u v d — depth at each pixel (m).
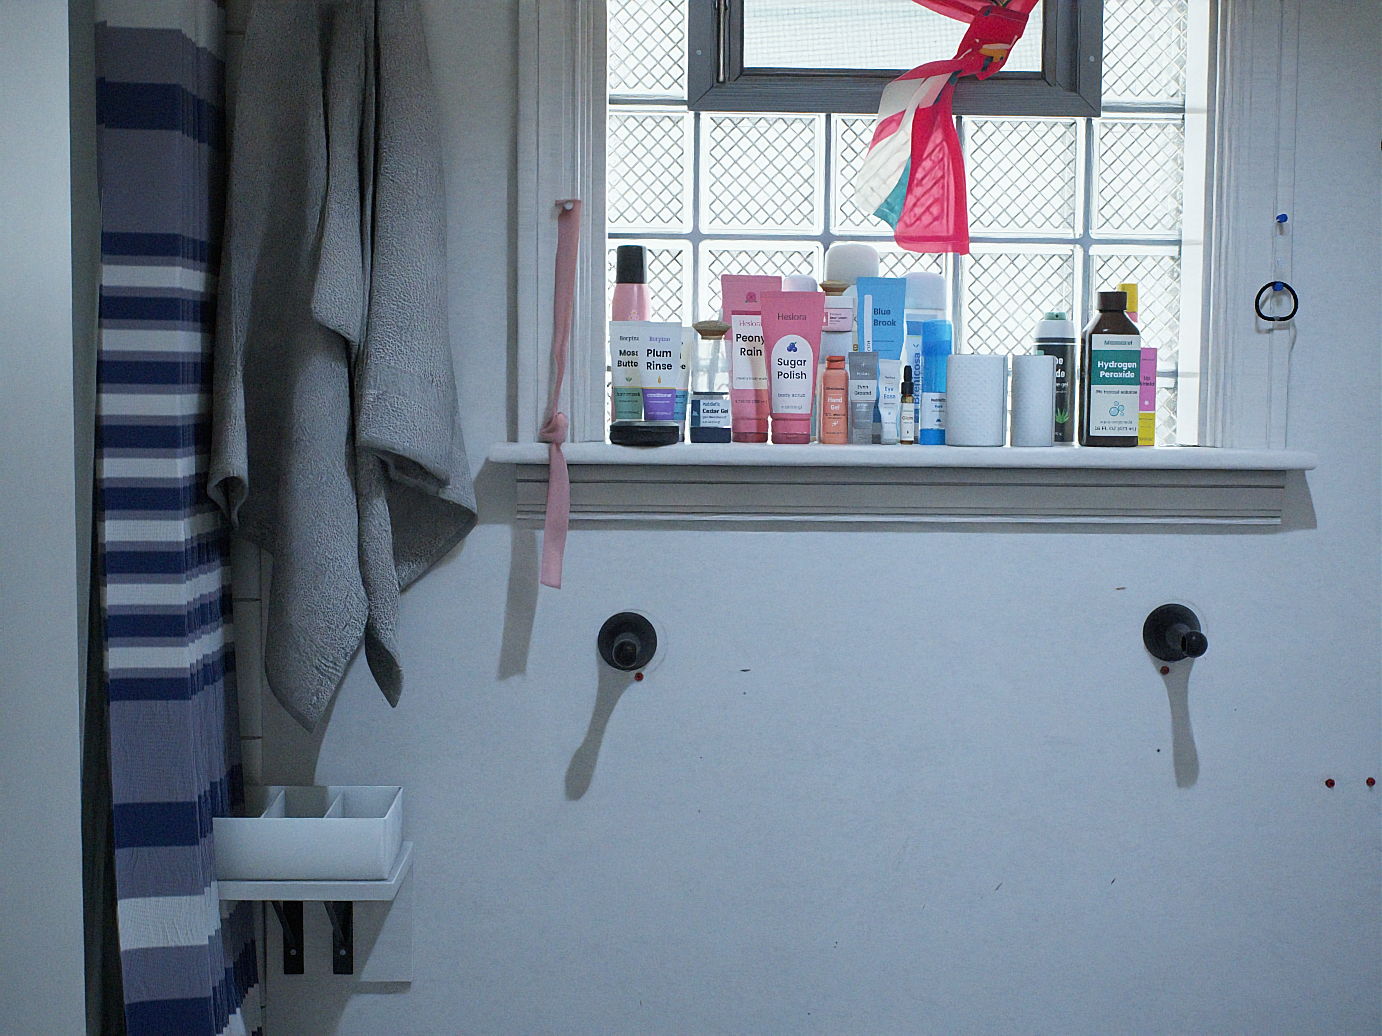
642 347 1.937
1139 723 1.970
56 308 0.348
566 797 1.959
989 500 1.935
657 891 1.970
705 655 1.951
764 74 2.033
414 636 1.941
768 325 1.944
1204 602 1.961
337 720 1.946
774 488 1.925
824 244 2.038
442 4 1.890
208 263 1.792
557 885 1.966
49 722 0.346
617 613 1.945
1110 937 1.988
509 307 1.917
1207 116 1.956
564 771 1.957
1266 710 1.972
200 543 1.779
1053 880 1.981
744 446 1.889
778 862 1.971
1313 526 1.958
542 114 1.888
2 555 0.320
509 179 1.906
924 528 1.947
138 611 1.698
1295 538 1.959
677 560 1.942
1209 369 1.961
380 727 1.948
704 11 2.005
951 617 1.955
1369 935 1.995
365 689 1.944
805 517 1.933
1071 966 1.989
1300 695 1.972
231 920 1.829
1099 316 1.938
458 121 1.900
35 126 0.335
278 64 1.804
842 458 1.888
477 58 1.896
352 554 1.785
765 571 1.946
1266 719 1.973
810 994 1.984
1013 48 2.043
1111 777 1.974
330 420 1.773
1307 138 1.925
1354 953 1.997
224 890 1.782
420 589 1.937
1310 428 1.950
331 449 1.772
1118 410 1.928
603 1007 1.978
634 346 1.970
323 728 1.946
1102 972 1.990
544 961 1.973
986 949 1.985
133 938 1.707
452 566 1.936
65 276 0.353
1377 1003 2.002
